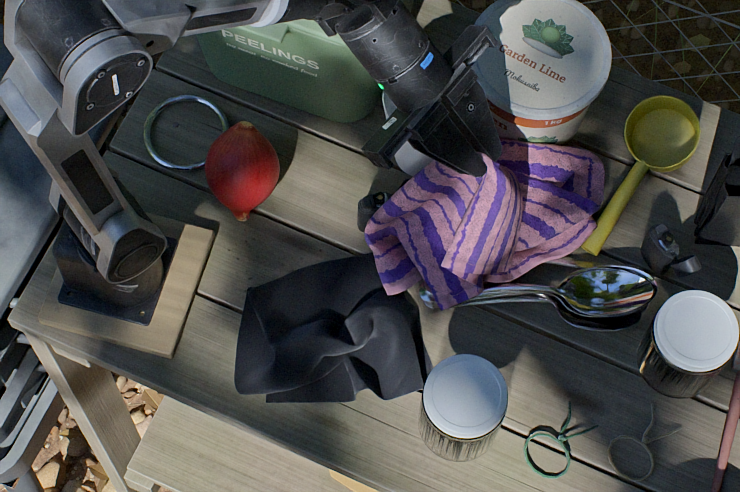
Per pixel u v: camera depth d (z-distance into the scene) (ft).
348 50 4.288
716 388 4.506
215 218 4.704
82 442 7.123
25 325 4.552
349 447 4.417
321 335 4.410
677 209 4.740
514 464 4.405
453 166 4.245
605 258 4.667
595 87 4.491
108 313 4.506
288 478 6.282
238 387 4.464
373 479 4.381
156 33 3.379
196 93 4.874
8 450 5.747
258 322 4.559
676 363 4.241
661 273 4.632
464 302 4.585
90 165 3.689
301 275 4.609
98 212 3.920
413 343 4.466
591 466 4.444
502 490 4.374
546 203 4.567
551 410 4.474
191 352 4.526
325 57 4.383
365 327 4.457
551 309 4.597
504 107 4.474
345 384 4.485
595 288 4.536
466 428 4.129
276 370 4.402
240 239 4.677
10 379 5.496
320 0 3.747
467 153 4.175
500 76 4.505
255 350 4.512
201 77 4.902
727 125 4.857
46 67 3.402
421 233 4.514
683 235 4.705
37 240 4.856
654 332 4.283
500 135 4.698
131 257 4.108
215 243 4.671
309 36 4.259
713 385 4.509
